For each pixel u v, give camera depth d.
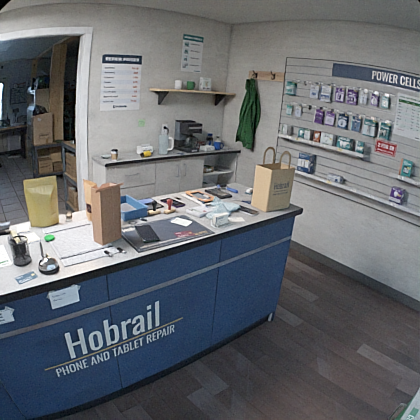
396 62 2.181
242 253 1.794
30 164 5.643
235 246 1.731
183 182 3.428
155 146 3.425
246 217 1.767
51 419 1.302
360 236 2.844
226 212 1.762
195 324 1.742
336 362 1.948
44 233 1.378
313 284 2.862
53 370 1.208
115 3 2.478
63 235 1.380
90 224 1.514
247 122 3.430
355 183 2.777
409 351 1.986
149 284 1.422
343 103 2.685
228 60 3.628
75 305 1.197
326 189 3.016
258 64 3.316
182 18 3.024
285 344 2.119
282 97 3.165
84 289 1.204
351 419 1.476
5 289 0.960
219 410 1.579
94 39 2.541
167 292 1.514
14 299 0.967
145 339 1.525
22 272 1.074
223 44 3.492
